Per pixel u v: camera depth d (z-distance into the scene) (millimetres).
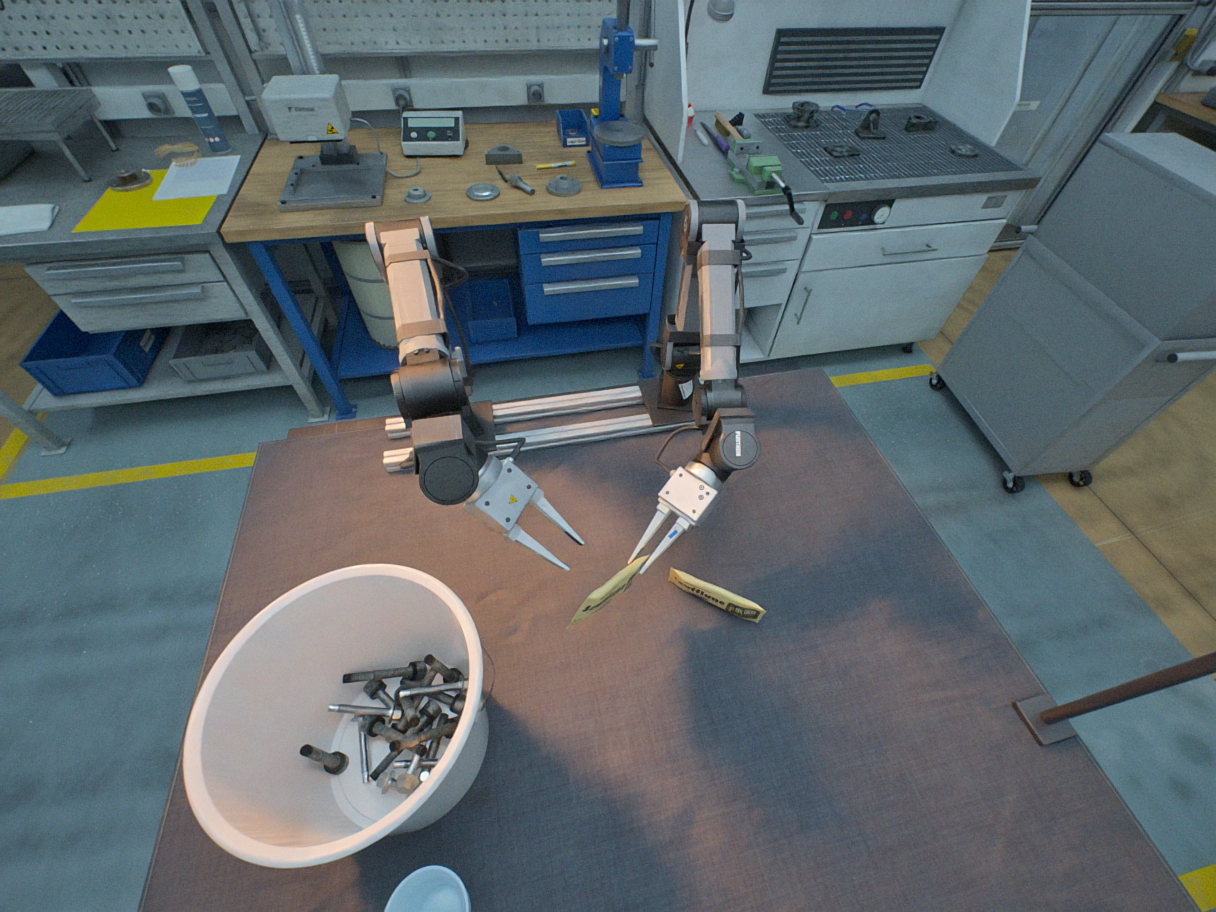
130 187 1641
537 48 1920
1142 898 646
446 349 593
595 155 1859
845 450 1092
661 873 645
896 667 813
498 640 818
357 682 743
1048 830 687
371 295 2035
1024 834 683
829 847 667
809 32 2071
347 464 1023
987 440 2269
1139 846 680
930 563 931
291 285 2557
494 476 604
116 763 1407
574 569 899
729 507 991
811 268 2037
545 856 651
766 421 1136
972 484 2113
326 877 631
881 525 978
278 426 2175
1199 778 1477
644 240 1880
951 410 2378
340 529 931
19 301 2633
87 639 1608
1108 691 665
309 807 605
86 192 1637
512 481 633
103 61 1715
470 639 559
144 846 1299
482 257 2674
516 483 636
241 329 2260
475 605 852
